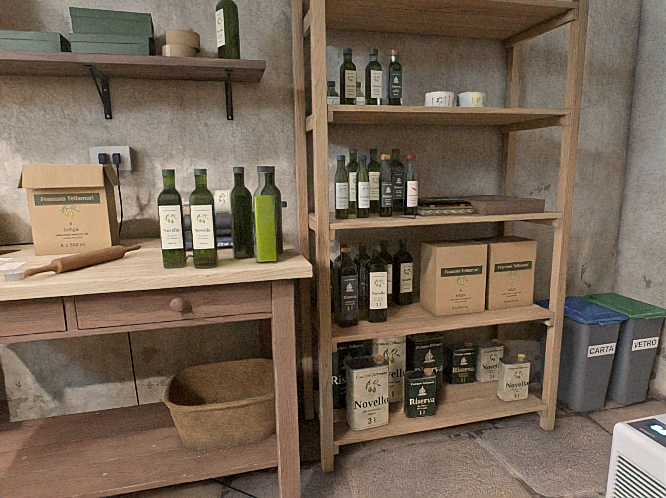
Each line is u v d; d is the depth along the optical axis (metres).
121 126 1.613
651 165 2.068
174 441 1.456
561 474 1.587
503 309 1.803
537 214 1.650
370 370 1.636
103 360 1.741
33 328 1.063
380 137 1.861
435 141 1.925
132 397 1.795
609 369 1.960
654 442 0.988
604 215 2.216
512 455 1.696
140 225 1.688
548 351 1.801
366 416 1.665
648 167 2.083
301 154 1.749
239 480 1.590
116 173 1.636
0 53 1.285
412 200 1.615
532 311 1.772
